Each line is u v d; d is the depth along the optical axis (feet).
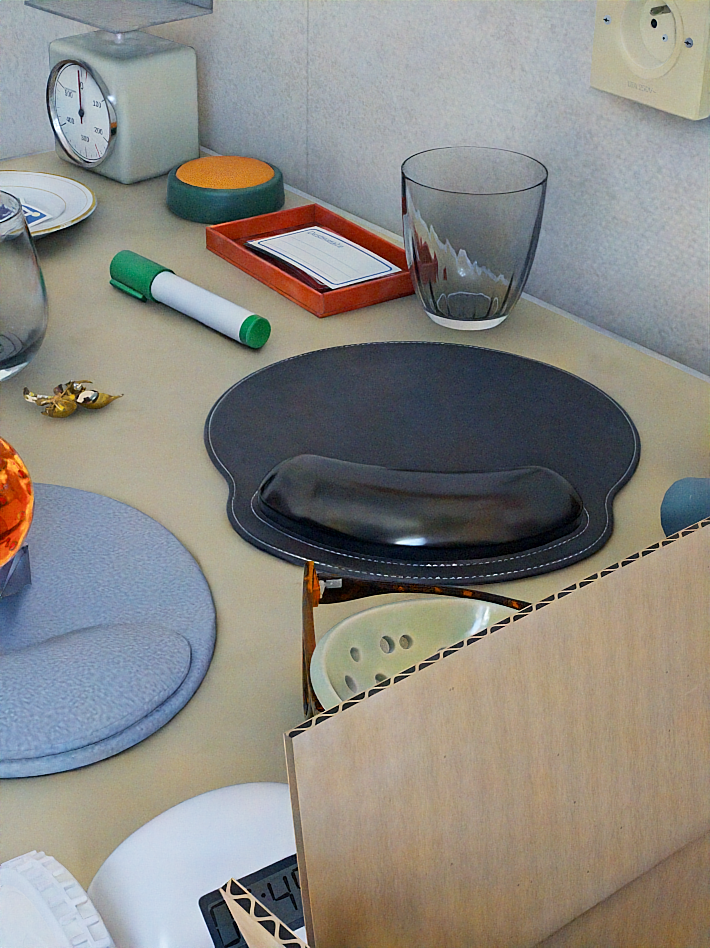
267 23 4.156
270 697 2.307
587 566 2.618
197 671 2.314
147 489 2.804
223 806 1.711
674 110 3.039
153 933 1.627
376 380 3.151
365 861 1.243
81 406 3.067
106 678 2.229
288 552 2.611
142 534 2.640
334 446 2.919
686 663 1.454
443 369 3.198
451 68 3.675
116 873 1.684
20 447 2.925
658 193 3.307
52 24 5.000
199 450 2.928
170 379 3.172
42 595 2.483
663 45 3.079
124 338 3.331
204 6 4.046
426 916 1.303
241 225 3.776
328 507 2.625
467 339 3.356
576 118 3.423
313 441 2.933
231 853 1.674
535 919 1.394
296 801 1.188
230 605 2.504
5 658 2.283
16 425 2.997
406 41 3.766
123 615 2.441
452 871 1.312
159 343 3.313
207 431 2.959
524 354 3.299
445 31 3.655
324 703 2.065
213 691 2.317
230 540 2.667
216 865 1.663
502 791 1.330
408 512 2.596
